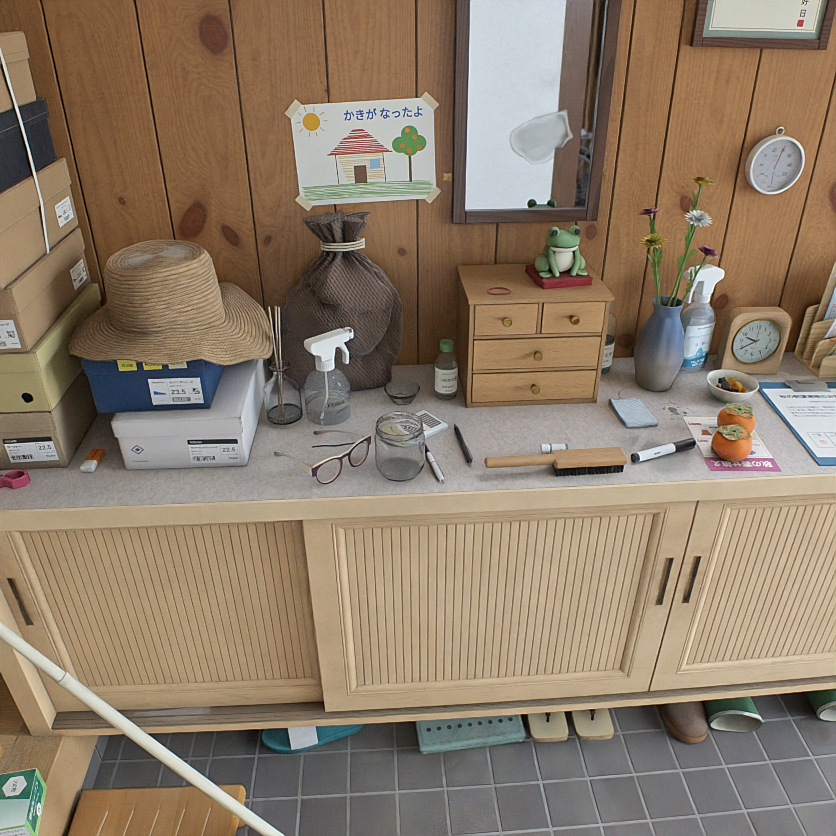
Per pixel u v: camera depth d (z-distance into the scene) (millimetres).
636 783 1674
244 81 1291
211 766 1721
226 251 1453
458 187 1396
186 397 1229
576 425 1387
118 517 1185
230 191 1392
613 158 1404
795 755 1722
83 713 1516
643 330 1464
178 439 1239
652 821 1593
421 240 1467
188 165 1361
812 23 1285
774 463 1268
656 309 1425
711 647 1503
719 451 1265
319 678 1503
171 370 1197
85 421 1367
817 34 1295
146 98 1294
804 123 1388
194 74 1279
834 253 1536
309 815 1616
